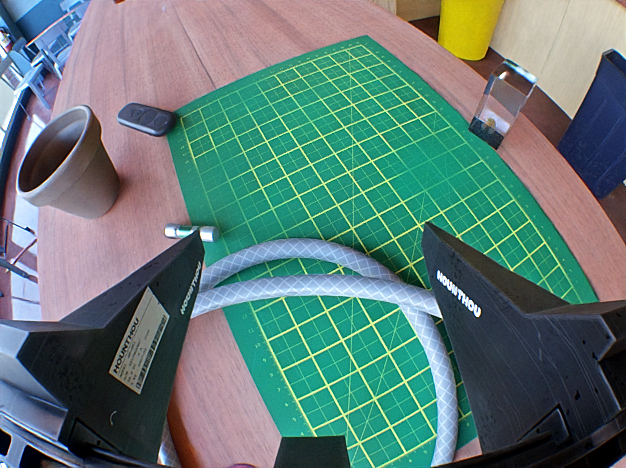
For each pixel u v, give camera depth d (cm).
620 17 77.7
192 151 31.9
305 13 43.3
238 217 27.9
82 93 43.2
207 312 24.8
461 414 19.2
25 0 187.3
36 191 20.1
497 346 6.7
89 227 29.9
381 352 22.0
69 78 48.0
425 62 35.2
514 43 172.5
